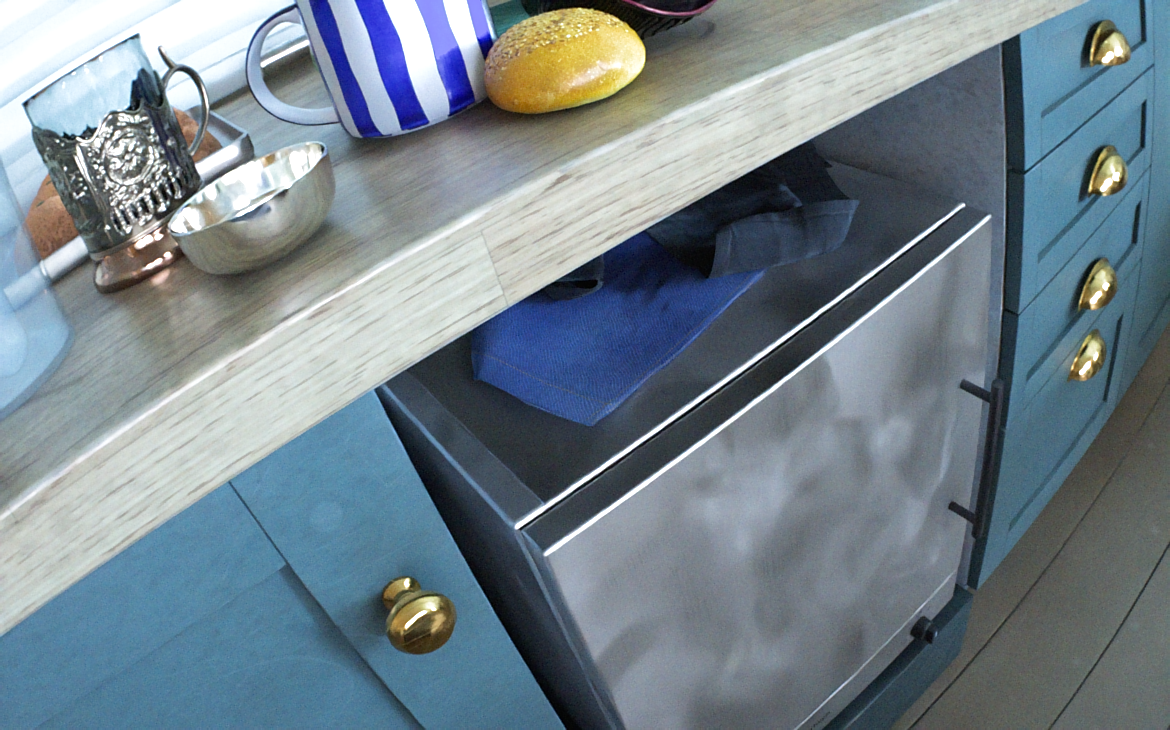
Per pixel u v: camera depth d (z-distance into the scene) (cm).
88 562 21.8
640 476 44.3
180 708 31.4
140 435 21.7
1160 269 99.7
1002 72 51.7
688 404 47.9
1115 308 84.9
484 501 46.4
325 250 26.7
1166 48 74.0
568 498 44.5
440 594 33.6
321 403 25.1
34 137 27.0
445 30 32.6
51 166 27.9
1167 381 122.3
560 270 28.5
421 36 32.2
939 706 92.7
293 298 24.3
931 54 36.2
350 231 27.4
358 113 34.5
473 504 50.7
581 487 45.3
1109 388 96.6
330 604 33.3
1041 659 92.1
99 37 56.3
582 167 27.3
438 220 25.9
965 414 66.7
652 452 45.6
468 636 39.1
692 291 56.9
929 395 60.5
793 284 55.0
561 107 31.2
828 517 58.0
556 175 26.9
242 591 30.4
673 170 29.6
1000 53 50.7
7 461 21.7
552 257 28.1
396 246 25.1
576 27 30.4
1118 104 64.9
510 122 32.5
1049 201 61.9
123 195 29.2
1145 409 119.3
